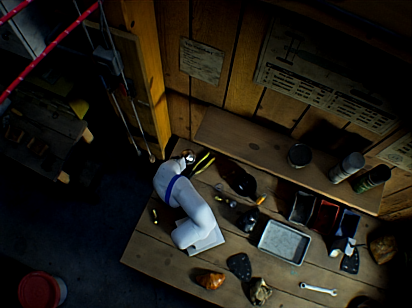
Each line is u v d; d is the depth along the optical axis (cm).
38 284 204.8
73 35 123.7
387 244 156.0
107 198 252.4
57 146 170.8
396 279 157.7
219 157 177.2
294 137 128.1
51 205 247.8
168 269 156.4
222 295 153.2
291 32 78.0
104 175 258.5
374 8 46.7
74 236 240.8
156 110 135.9
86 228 243.5
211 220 115.1
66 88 148.5
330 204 165.2
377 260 157.1
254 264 159.0
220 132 127.7
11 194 248.5
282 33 79.7
